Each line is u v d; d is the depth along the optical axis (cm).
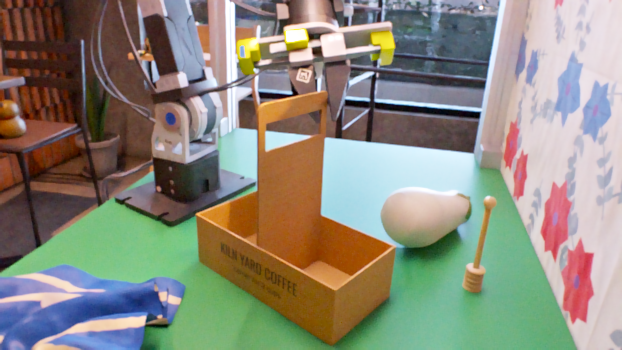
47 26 254.6
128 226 59.9
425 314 45.6
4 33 227.6
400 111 249.4
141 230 59.0
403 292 48.8
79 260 52.1
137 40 265.1
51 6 259.6
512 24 79.7
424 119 242.4
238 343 40.9
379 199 70.6
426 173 81.5
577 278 43.8
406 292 48.9
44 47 204.4
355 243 49.3
